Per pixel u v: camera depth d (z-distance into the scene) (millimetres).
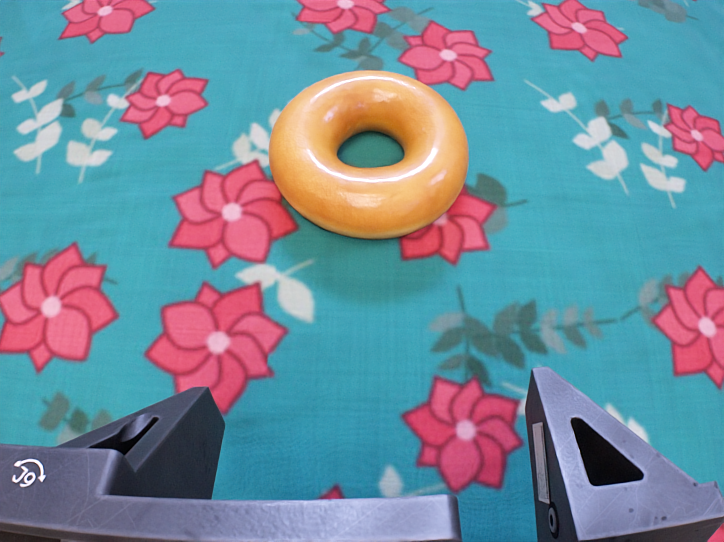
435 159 225
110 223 239
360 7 308
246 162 256
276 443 202
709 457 204
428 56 292
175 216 242
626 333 227
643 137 276
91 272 228
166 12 302
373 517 74
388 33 298
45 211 241
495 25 307
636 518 91
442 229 245
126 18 300
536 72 291
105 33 294
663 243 248
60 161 253
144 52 287
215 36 293
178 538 73
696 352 225
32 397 204
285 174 226
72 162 253
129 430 111
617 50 306
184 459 113
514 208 251
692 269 243
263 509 76
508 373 218
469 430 208
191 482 115
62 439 197
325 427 206
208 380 211
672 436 208
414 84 243
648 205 257
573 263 241
